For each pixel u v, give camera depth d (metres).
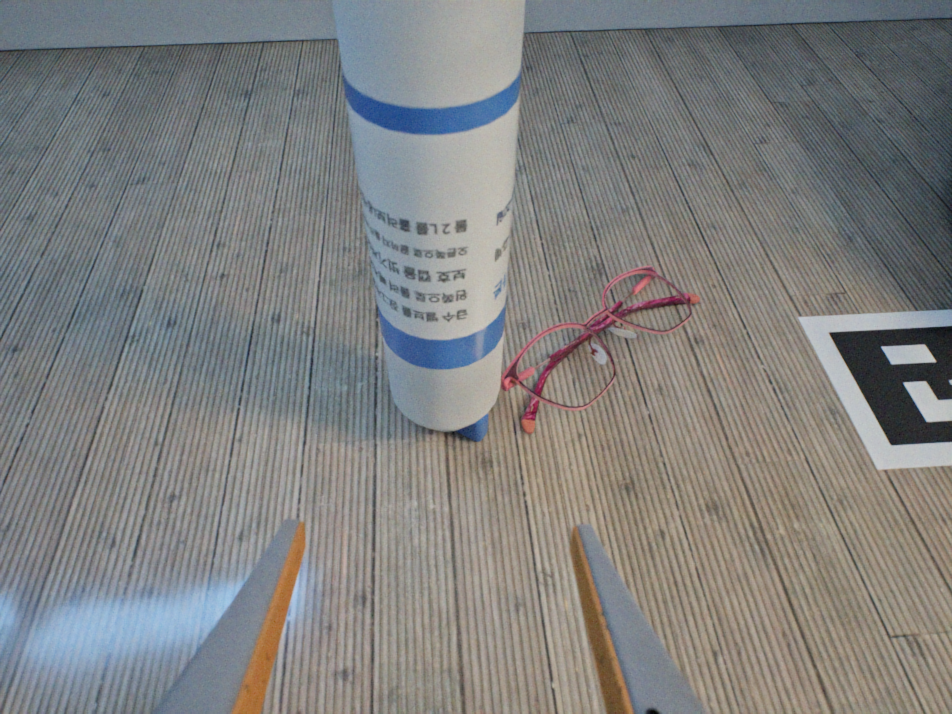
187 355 0.355
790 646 0.261
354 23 0.163
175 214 0.431
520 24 0.174
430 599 0.272
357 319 0.372
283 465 0.312
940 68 0.557
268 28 0.575
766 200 0.442
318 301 0.381
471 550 0.286
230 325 0.369
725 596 0.274
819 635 0.264
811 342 0.362
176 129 0.495
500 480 0.308
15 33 0.562
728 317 0.374
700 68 0.556
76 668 0.255
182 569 0.280
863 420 0.329
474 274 0.223
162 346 0.359
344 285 0.390
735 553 0.285
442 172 0.188
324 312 0.376
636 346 0.360
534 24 0.591
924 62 0.564
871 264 0.402
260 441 0.321
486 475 0.309
